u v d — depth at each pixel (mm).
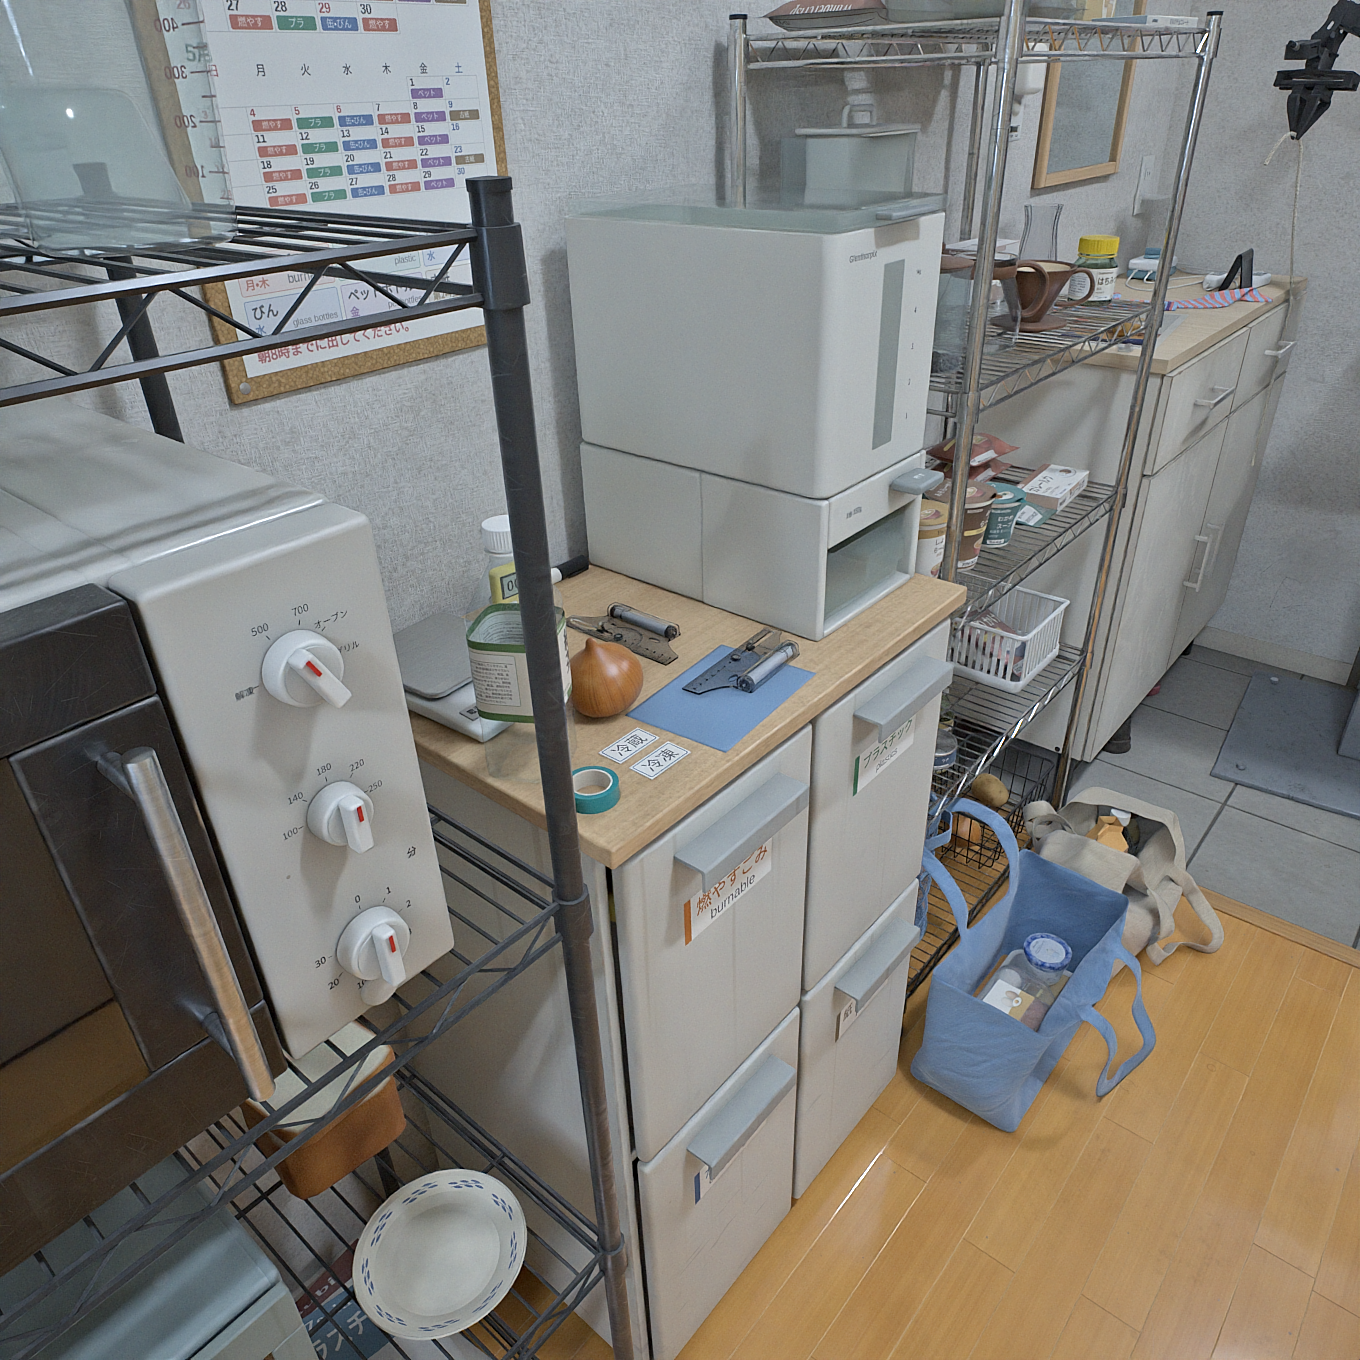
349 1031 945
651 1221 1029
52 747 381
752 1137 1163
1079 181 2022
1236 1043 1616
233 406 856
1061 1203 1396
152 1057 457
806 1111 1276
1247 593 2608
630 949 831
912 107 1490
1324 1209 1376
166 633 401
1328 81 1897
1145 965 1763
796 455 941
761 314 903
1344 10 1861
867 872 1179
